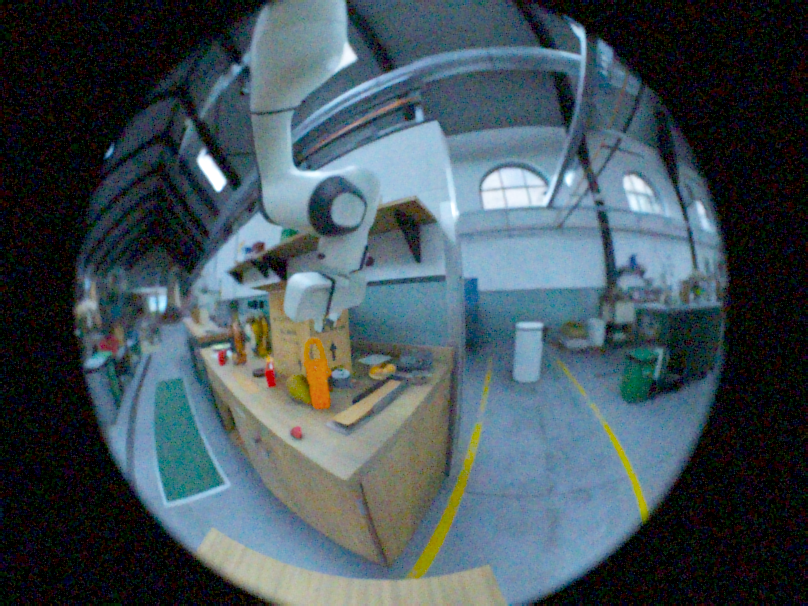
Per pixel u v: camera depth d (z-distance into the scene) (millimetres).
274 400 464
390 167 981
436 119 833
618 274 2558
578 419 1052
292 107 149
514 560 203
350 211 261
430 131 862
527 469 777
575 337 2530
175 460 410
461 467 944
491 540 369
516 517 460
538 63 1017
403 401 507
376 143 1021
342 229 265
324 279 342
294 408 439
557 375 1985
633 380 872
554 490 528
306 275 332
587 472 518
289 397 496
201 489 357
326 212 228
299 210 224
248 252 1498
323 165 1224
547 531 288
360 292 457
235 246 2083
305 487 347
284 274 1396
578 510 305
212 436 889
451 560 304
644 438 399
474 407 1684
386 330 1020
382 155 1003
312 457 269
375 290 1042
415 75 862
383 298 1022
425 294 922
